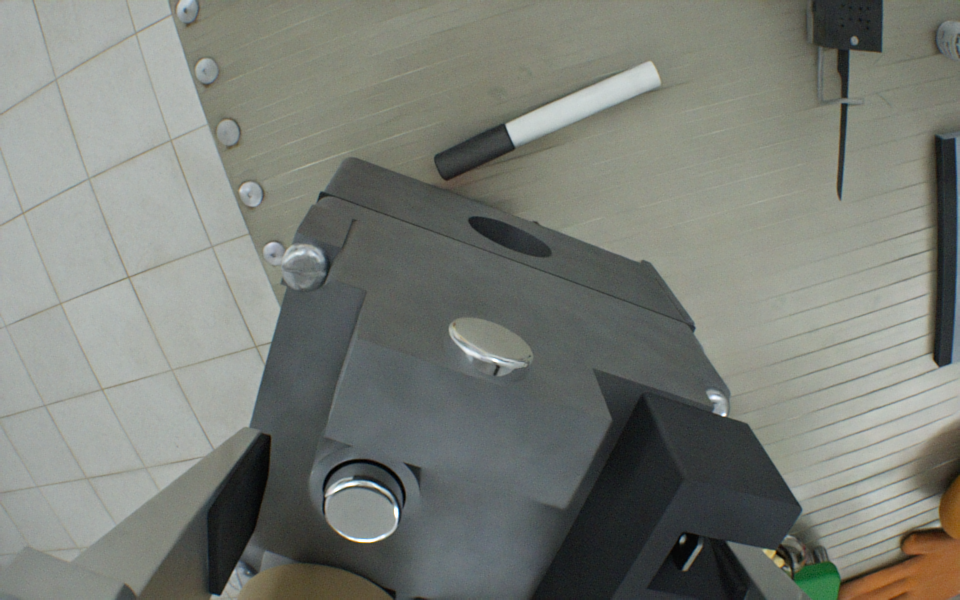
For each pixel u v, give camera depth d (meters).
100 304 1.360
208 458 0.110
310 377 0.109
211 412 1.455
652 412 0.109
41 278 1.338
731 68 0.428
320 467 0.103
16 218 1.285
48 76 1.172
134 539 0.080
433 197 0.166
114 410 1.462
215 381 1.425
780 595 0.098
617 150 0.449
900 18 0.409
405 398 0.095
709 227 0.468
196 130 1.225
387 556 0.122
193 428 1.472
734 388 0.514
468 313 0.113
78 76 1.176
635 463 0.108
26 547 0.064
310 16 0.417
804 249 0.472
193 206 1.280
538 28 0.421
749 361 0.506
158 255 1.318
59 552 1.666
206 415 1.458
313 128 0.444
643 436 0.109
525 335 0.114
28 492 1.582
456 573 0.124
